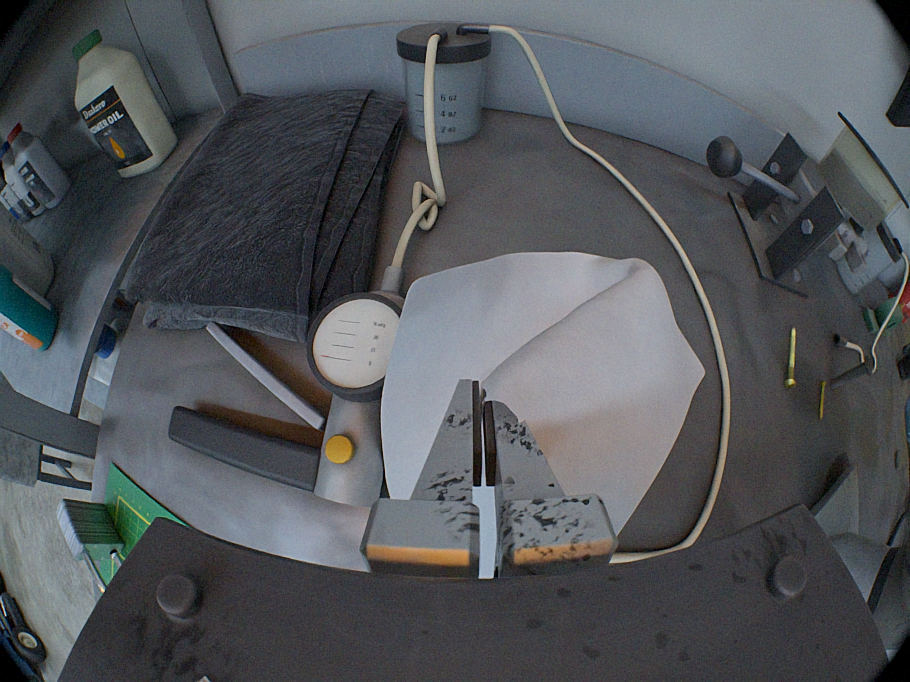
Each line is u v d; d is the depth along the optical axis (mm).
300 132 229
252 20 215
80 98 130
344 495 146
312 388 199
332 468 151
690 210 269
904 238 176
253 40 242
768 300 233
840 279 259
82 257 225
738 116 223
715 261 246
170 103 299
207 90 296
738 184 300
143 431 181
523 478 56
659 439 121
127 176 267
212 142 227
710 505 164
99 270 215
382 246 239
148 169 264
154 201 247
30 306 144
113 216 246
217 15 193
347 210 211
